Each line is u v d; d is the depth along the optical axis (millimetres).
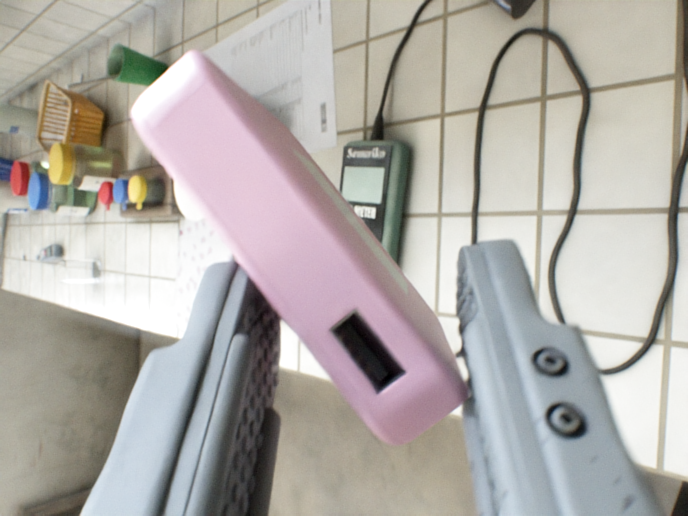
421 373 88
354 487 1683
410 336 88
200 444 67
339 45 577
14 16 909
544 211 421
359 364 91
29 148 1350
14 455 2274
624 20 378
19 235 1416
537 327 74
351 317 98
